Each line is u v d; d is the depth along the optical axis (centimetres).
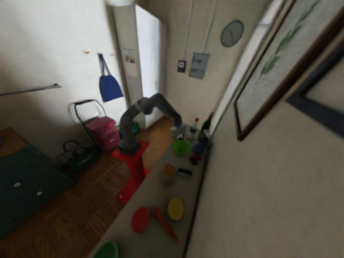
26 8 73.1
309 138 13.3
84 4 97.4
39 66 87.6
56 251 83.1
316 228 9.5
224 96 163.9
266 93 28.1
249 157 24.7
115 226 42.0
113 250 32.8
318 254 8.7
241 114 41.6
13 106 83.5
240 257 16.0
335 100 11.6
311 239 9.5
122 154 69.5
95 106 142.8
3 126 82.8
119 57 147.2
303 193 11.5
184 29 152.9
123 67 157.0
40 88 88.5
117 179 134.5
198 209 48.2
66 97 111.2
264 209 15.3
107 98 150.3
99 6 107.5
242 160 27.4
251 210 17.6
